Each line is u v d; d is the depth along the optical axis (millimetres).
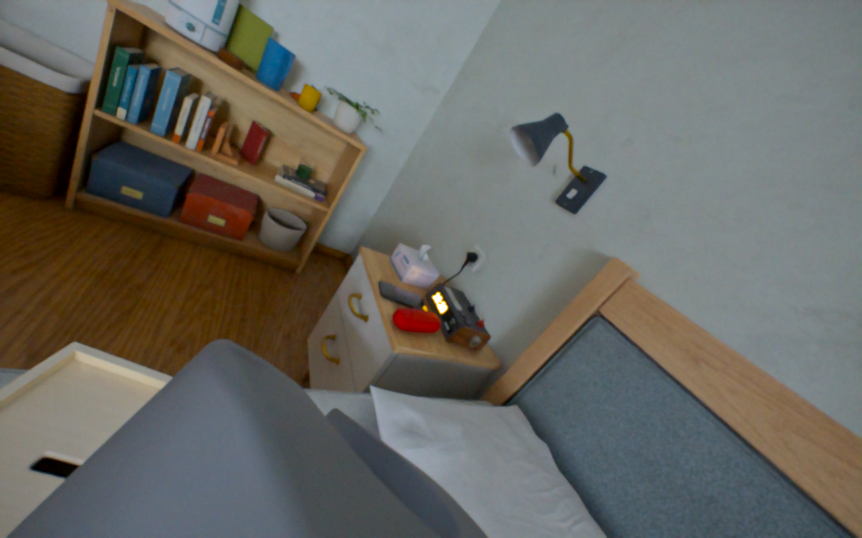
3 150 1056
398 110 1731
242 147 1497
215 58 1112
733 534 447
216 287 1312
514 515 406
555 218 929
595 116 932
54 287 950
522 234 1009
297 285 1635
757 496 442
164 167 1369
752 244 575
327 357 869
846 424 440
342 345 896
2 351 763
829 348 472
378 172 1887
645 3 920
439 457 441
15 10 1097
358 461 57
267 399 51
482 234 1158
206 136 1279
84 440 254
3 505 207
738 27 707
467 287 1131
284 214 1748
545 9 1290
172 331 1048
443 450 451
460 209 1314
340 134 1394
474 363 824
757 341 532
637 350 615
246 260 1565
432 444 452
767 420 459
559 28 1184
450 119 1630
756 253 567
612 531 552
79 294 975
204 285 1284
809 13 616
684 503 495
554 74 1127
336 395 537
